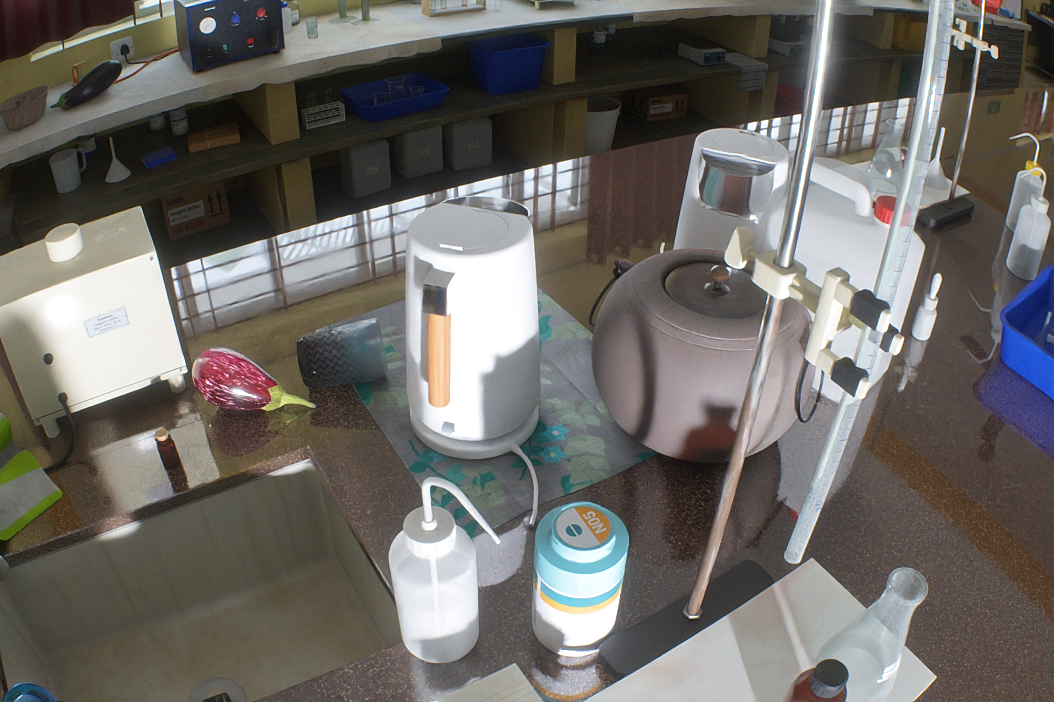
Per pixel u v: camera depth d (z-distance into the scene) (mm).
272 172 2951
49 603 868
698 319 841
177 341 981
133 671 922
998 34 4974
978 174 1697
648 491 909
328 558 1081
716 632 724
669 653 708
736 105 4046
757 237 1047
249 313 1181
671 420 855
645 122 4188
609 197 1481
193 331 1145
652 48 3830
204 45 2599
